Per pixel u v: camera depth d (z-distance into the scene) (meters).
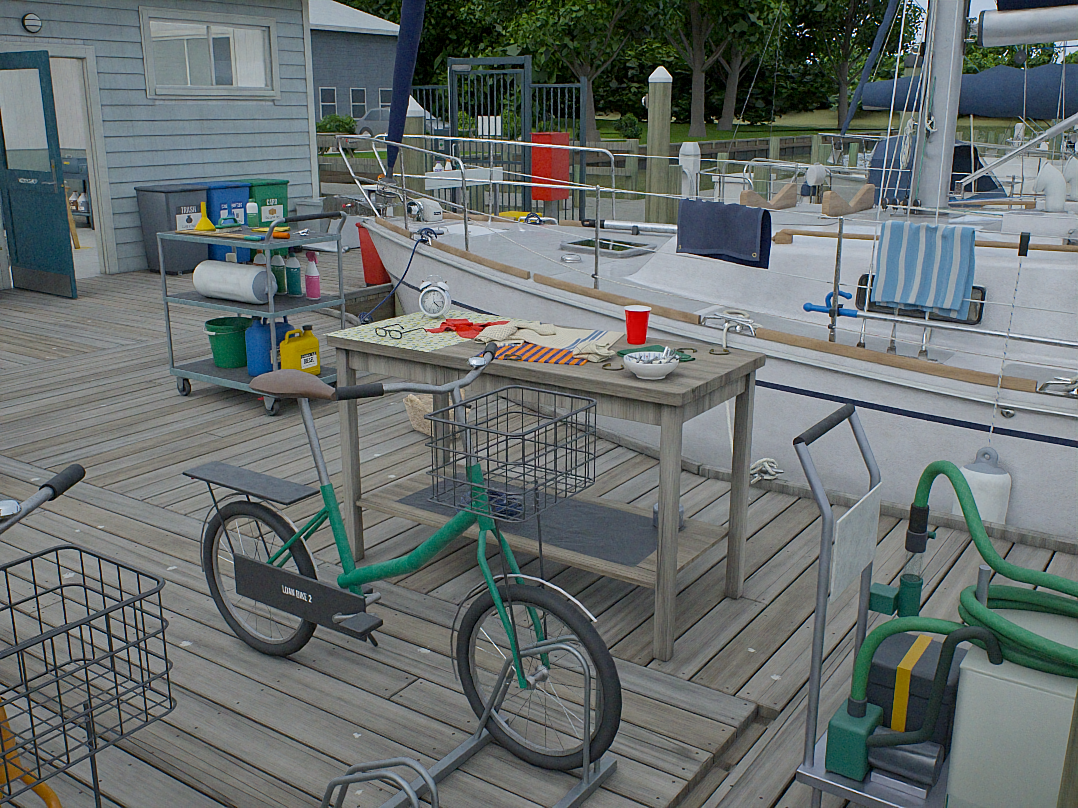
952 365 4.668
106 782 2.658
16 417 5.771
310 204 12.269
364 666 3.208
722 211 5.197
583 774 2.600
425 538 4.160
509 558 2.679
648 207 13.264
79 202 14.766
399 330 3.793
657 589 3.191
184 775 2.685
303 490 3.054
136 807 2.563
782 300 5.597
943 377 4.491
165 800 2.589
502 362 3.323
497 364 3.313
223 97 11.477
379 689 3.082
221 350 6.110
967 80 11.351
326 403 6.048
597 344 3.506
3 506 1.681
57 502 4.537
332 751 2.785
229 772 2.698
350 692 3.067
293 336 6.029
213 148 11.497
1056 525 4.340
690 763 2.736
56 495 1.796
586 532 3.597
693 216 5.323
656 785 2.647
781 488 4.646
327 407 5.968
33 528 4.273
